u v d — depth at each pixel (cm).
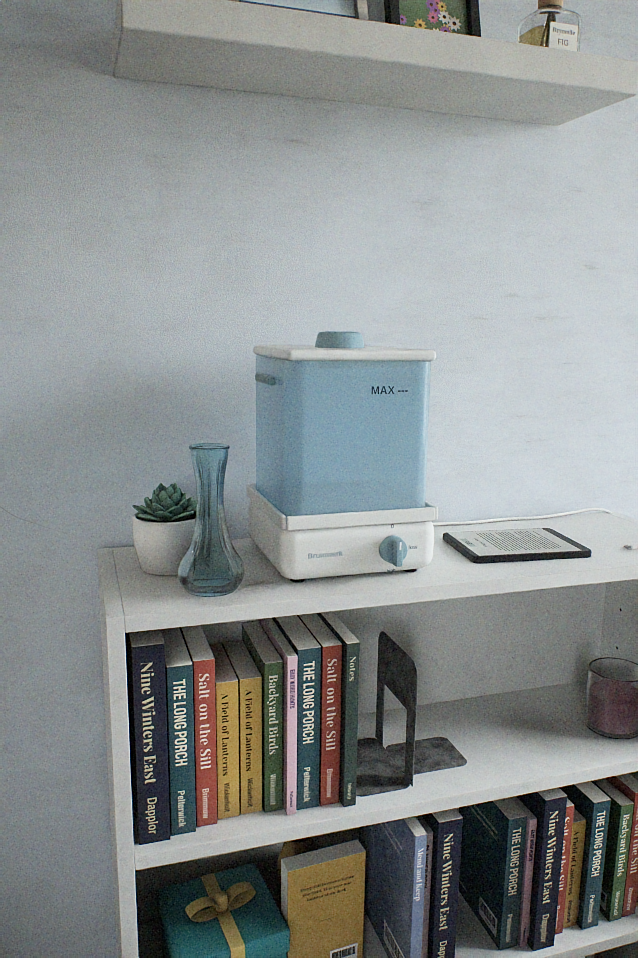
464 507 118.1
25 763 104.4
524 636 121.5
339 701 90.5
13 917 107.9
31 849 106.9
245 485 106.7
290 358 82.1
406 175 105.5
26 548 99.1
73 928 111.1
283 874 98.2
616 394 122.9
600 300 118.8
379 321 108.3
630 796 109.4
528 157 110.6
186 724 84.6
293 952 99.0
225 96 96.4
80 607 102.7
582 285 117.3
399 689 98.9
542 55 90.4
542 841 102.6
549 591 121.4
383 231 106.0
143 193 95.5
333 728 91.0
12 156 90.3
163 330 99.4
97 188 93.8
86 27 90.1
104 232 95.0
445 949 100.9
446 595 88.5
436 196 107.4
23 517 98.3
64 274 94.5
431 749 105.0
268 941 95.1
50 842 107.6
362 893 101.5
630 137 115.1
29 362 95.1
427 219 107.6
